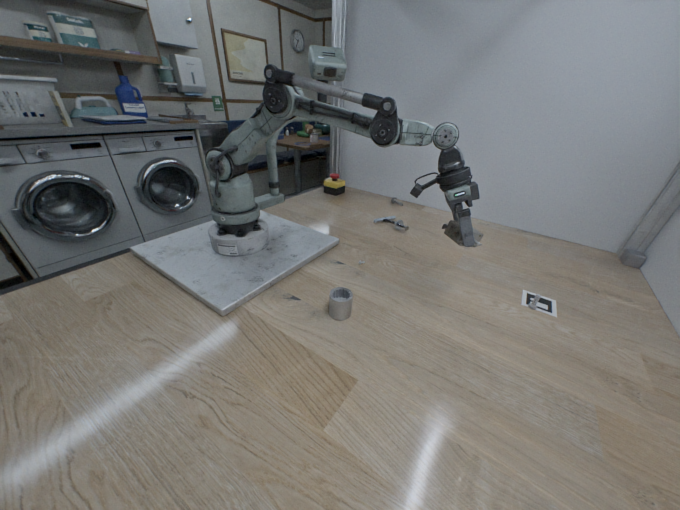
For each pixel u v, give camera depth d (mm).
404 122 433
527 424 351
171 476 283
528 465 310
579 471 308
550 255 766
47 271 1702
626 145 699
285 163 3298
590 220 804
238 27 2708
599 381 413
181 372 387
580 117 725
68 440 306
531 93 760
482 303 562
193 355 413
